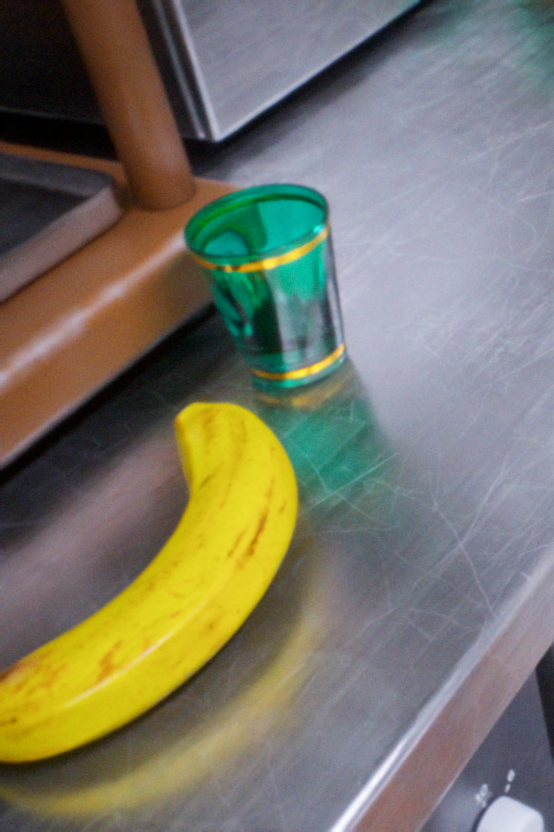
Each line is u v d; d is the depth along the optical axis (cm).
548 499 40.7
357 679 35.8
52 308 44.4
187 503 42.6
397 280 51.9
